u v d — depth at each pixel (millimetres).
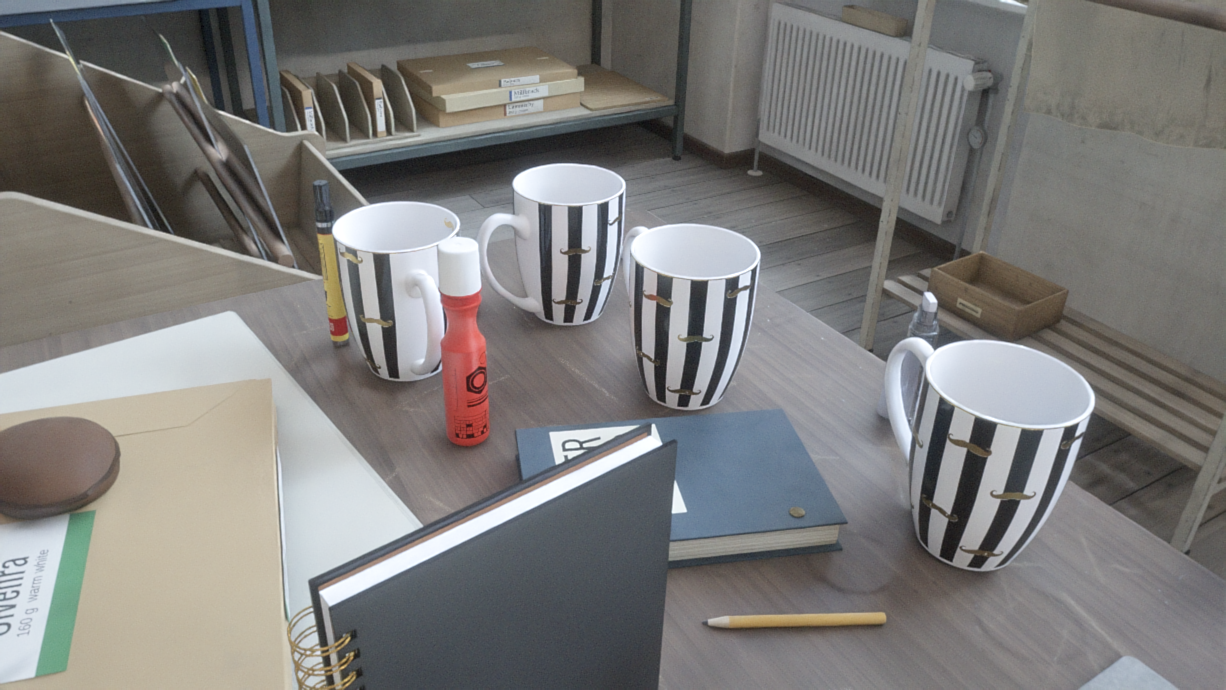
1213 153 2212
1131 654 559
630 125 4270
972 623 578
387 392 776
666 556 395
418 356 771
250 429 670
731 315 712
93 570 549
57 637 505
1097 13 1987
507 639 349
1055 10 2089
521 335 860
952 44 2934
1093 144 2466
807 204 3533
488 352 833
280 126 3020
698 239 774
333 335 830
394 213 797
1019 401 629
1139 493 2128
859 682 538
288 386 766
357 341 777
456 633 330
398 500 658
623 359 829
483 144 3415
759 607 585
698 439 691
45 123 1576
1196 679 544
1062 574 615
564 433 693
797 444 689
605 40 4316
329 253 791
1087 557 630
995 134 2880
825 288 2952
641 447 369
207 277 1032
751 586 600
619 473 352
